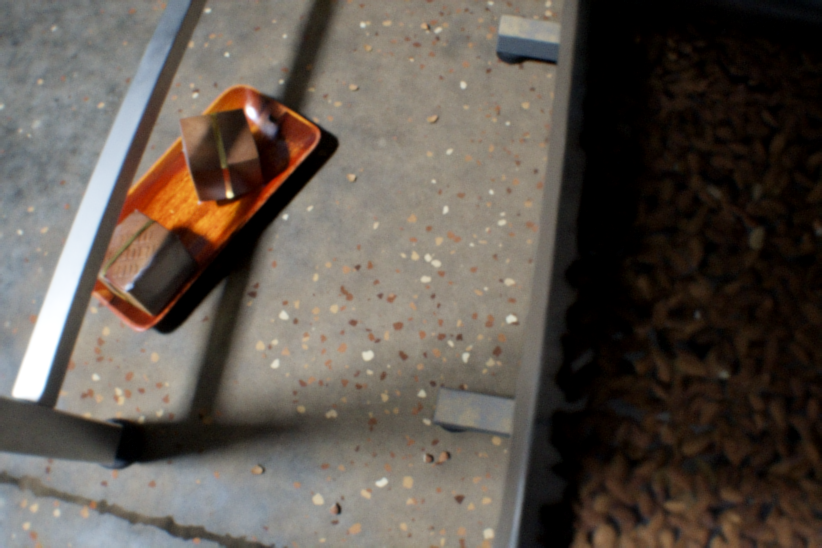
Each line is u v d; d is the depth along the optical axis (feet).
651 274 1.653
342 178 3.426
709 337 1.566
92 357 3.108
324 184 3.415
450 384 3.032
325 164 3.458
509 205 3.350
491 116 3.544
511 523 1.278
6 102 3.685
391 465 2.907
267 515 2.837
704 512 1.412
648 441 1.487
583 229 1.699
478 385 3.028
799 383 1.507
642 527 1.446
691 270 1.684
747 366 1.540
